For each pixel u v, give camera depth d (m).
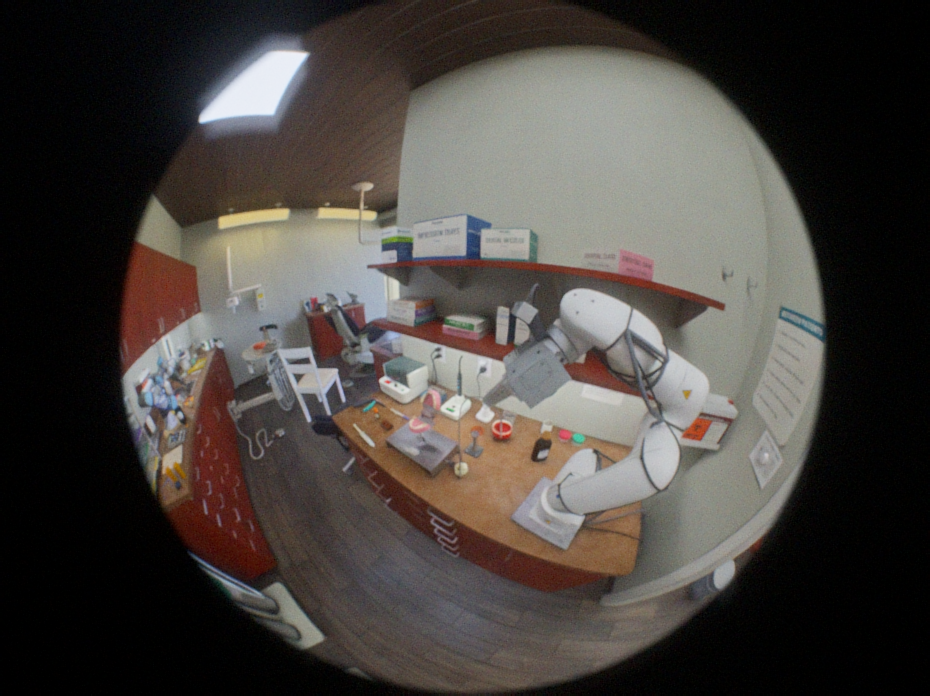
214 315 1.474
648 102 0.204
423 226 0.668
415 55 0.310
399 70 0.409
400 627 0.299
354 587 0.482
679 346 0.495
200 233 0.866
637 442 0.229
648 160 0.350
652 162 0.345
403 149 0.814
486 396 0.372
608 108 0.319
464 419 0.904
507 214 0.696
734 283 0.302
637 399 0.627
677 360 0.210
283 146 0.709
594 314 0.255
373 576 0.600
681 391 0.194
